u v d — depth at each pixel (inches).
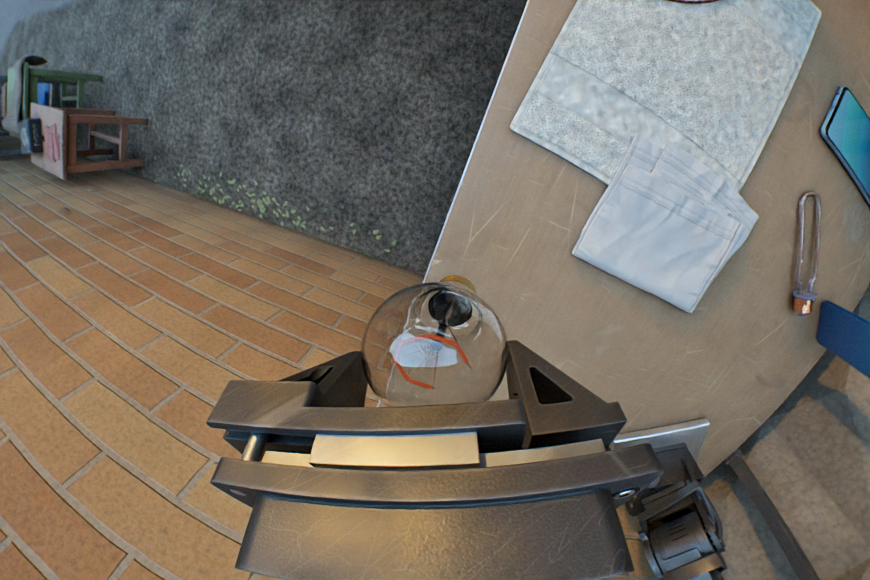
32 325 13.45
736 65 7.25
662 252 10.64
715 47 7.23
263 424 2.76
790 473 11.31
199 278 26.65
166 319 20.28
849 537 5.93
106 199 34.53
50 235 22.22
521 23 8.77
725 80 7.63
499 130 10.51
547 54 9.05
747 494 13.15
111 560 6.70
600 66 8.70
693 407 13.41
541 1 8.24
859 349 7.37
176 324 20.29
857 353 7.50
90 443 10.24
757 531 11.09
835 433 9.37
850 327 7.85
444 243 12.63
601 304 12.34
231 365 19.15
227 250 33.56
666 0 7.02
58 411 10.46
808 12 5.16
